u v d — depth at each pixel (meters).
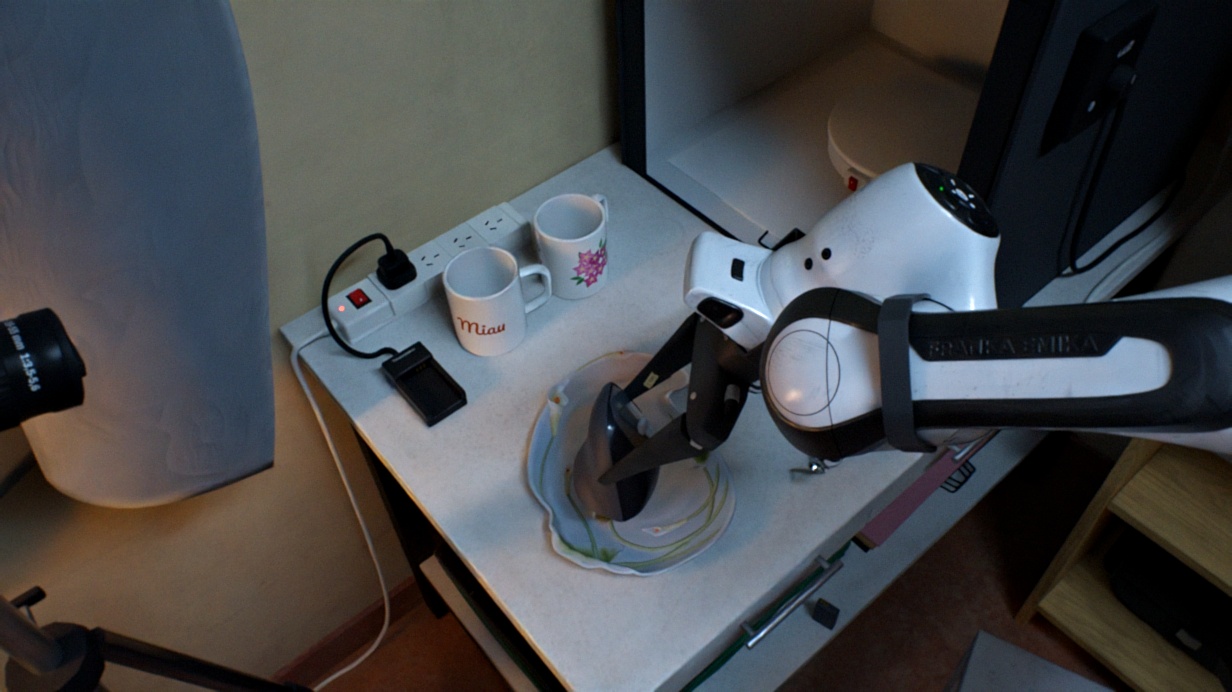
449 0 0.996
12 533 1.019
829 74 1.367
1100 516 1.339
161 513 1.146
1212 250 1.351
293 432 1.217
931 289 0.593
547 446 0.955
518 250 1.164
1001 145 0.773
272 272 1.048
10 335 0.539
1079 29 0.719
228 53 0.715
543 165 1.237
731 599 0.849
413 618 1.644
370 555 1.491
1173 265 1.411
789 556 0.875
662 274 1.126
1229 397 0.407
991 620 1.599
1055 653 1.557
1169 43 0.878
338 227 1.072
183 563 1.222
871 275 0.604
